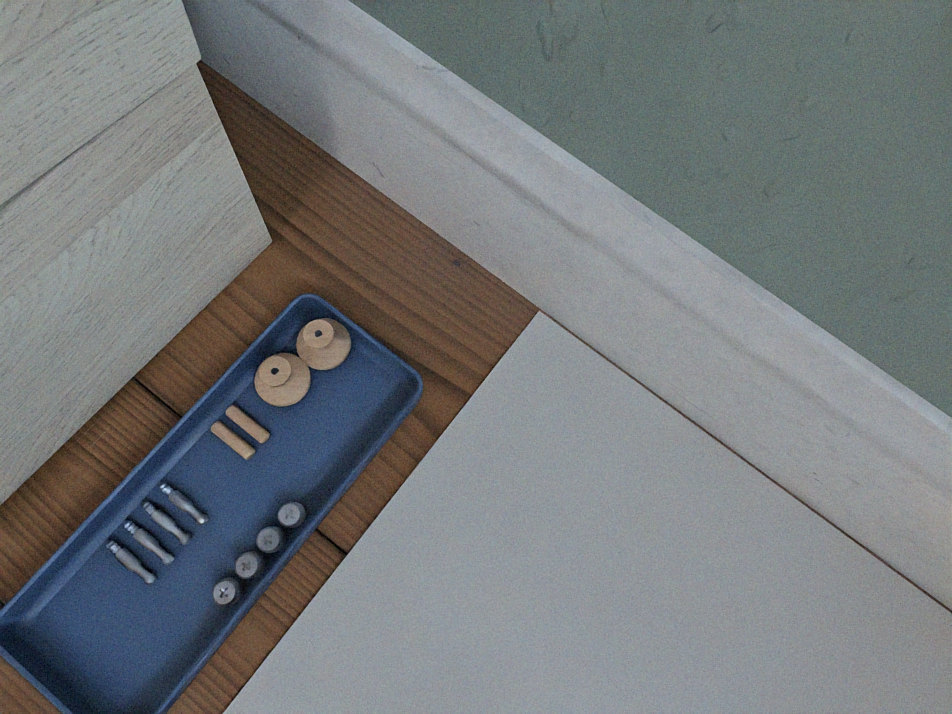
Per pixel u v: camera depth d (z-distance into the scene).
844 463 0.323
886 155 0.190
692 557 0.373
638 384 0.402
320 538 0.361
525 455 0.382
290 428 0.375
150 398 0.377
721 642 0.360
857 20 0.166
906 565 0.370
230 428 0.373
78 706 0.314
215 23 0.386
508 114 0.292
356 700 0.336
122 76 0.233
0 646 0.312
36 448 0.338
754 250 0.261
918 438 0.276
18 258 0.248
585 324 0.390
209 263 0.366
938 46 0.158
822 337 0.271
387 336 0.401
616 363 0.406
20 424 0.314
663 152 0.249
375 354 0.391
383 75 0.315
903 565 0.373
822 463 0.337
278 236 0.415
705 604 0.365
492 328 0.408
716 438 0.399
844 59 0.176
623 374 0.403
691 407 0.387
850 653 0.364
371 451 0.355
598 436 0.390
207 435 0.370
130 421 0.372
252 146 0.433
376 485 0.373
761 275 0.270
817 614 0.369
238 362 0.364
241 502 0.361
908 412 0.269
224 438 0.363
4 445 0.314
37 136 0.219
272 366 0.356
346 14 0.303
